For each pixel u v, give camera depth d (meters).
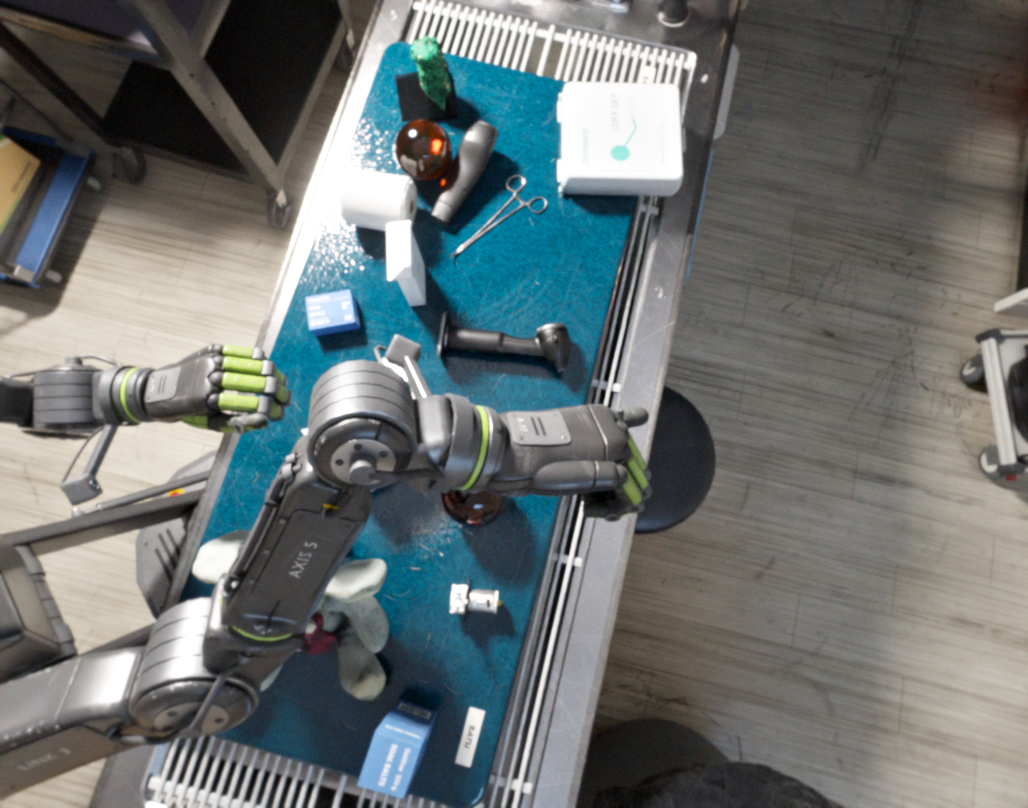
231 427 0.592
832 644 1.710
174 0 1.341
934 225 1.981
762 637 1.712
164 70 1.850
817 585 1.743
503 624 0.819
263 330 0.929
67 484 0.589
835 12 2.148
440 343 0.855
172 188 1.984
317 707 0.796
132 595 1.721
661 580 1.742
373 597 0.777
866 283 1.937
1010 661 1.706
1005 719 1.675
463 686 0.803
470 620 0.820
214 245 1.944
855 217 1.985
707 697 1.678
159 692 0.447
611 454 0.410
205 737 0.918
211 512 0.850
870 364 1.881
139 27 1.229
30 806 1.612
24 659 0.920
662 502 1.235
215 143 1.800
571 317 0.910
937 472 1.814
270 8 1.900
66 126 2.026
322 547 0.407
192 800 0.801
